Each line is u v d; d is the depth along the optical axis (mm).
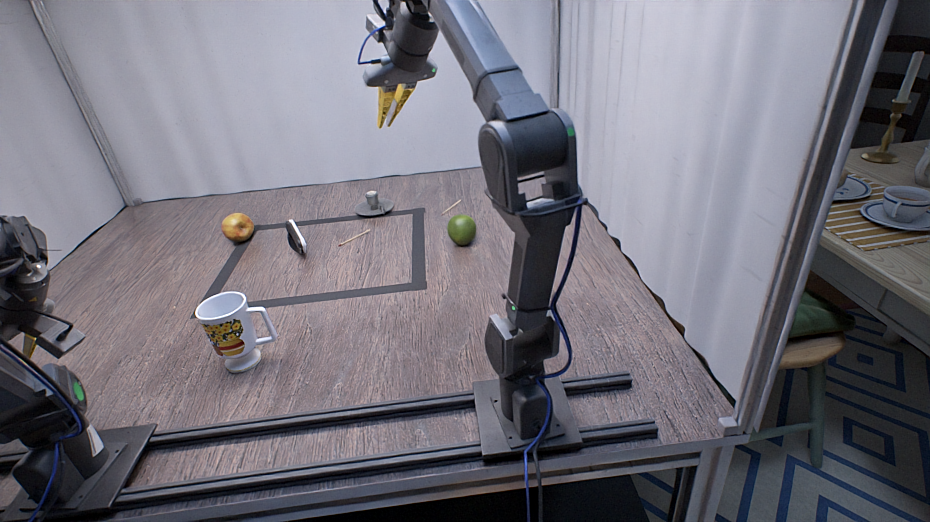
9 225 669
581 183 1458
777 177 601
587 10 1231
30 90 1296
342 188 1609
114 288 1179
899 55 2240
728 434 704
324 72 1491
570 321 946
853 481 1430
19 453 753
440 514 1187
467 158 1670
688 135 811
